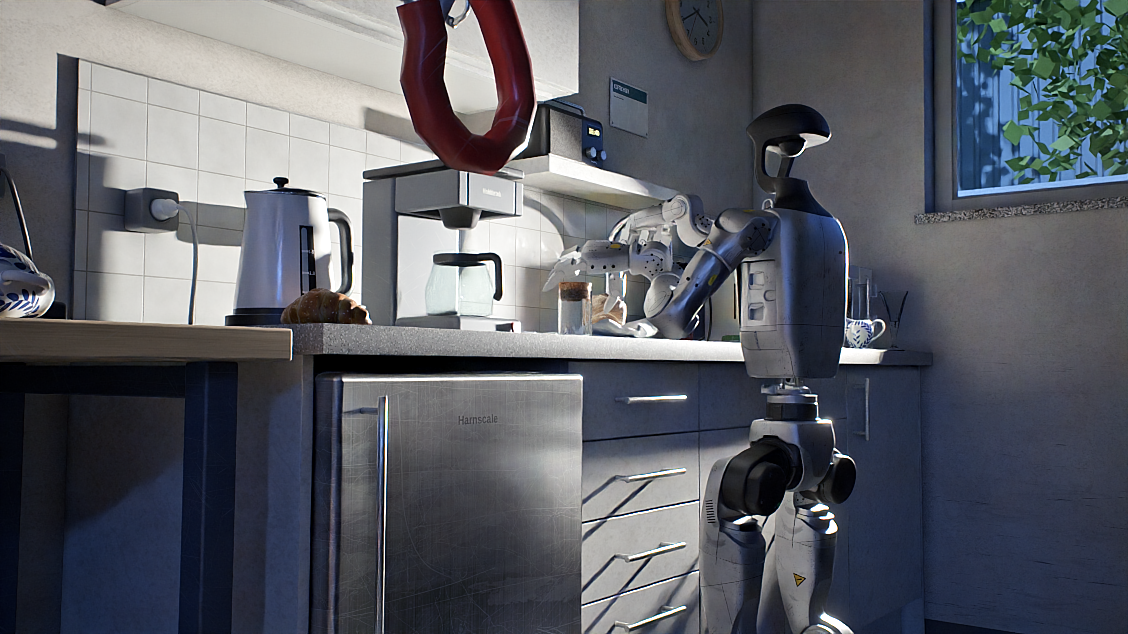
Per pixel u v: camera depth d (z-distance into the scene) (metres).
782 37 3.645
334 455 1.346
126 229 1.777
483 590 1.563
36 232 1.666
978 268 3.215
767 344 1.757
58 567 1.681
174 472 1.513
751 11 3.711
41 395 1.666
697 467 2.165
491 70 2.118
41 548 1.661
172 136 1.851
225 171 1.936
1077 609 3.015
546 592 1.684
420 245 1.970
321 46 1.969
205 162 1.903
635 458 1.978
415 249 1.959
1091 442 3.009
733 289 3.124
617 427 1.932
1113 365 2.984
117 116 1.771
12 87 1.644
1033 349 3.112
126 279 1.775
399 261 1.925
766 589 2.402
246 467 1.413
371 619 1.384
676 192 2.927
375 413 1.360
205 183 1.901
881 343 3.386
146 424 1.561
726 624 1.720
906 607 3.279
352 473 1.364
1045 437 3.082
